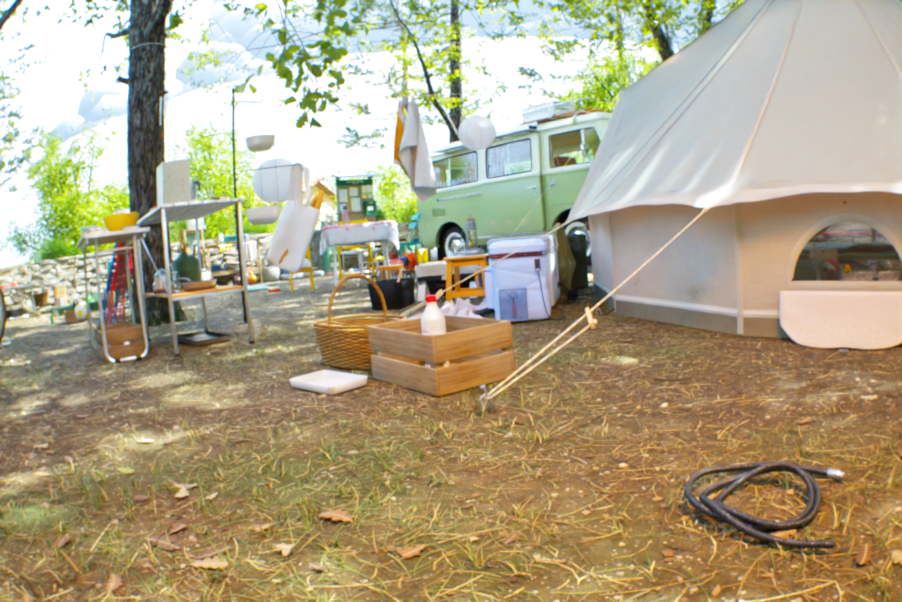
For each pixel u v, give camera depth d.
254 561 0.801
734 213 2.142
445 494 1.059
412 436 1.415
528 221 7.928
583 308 3.467
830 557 0.619
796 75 2.315
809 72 2.280
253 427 1.544
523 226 8.012
